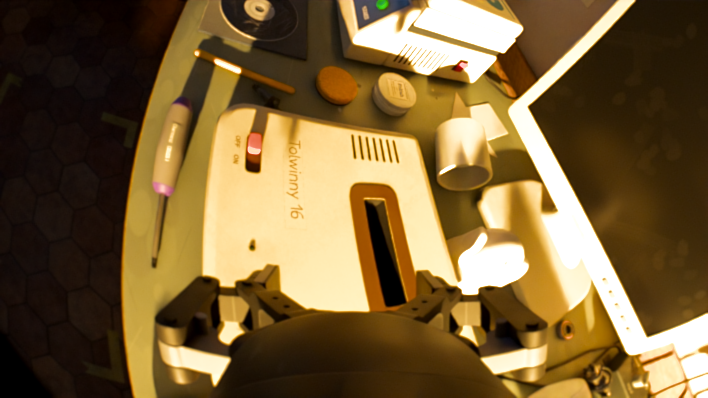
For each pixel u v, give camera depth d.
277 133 0.236
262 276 0.113
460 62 0.533
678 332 0.176
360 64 0.465
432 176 0.387
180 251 0.156
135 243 0.133
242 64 0.333
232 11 0.370
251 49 0.357
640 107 0.318
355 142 0.279
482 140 0.389
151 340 0.085
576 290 0.325
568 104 0.395
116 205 0.550
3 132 0.304
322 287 0.163
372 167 0.270
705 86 0.262
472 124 0.402
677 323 0.184
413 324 0.055
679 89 0.286
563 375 0.216
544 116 0.419
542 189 0.463
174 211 0.176
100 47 0.820
